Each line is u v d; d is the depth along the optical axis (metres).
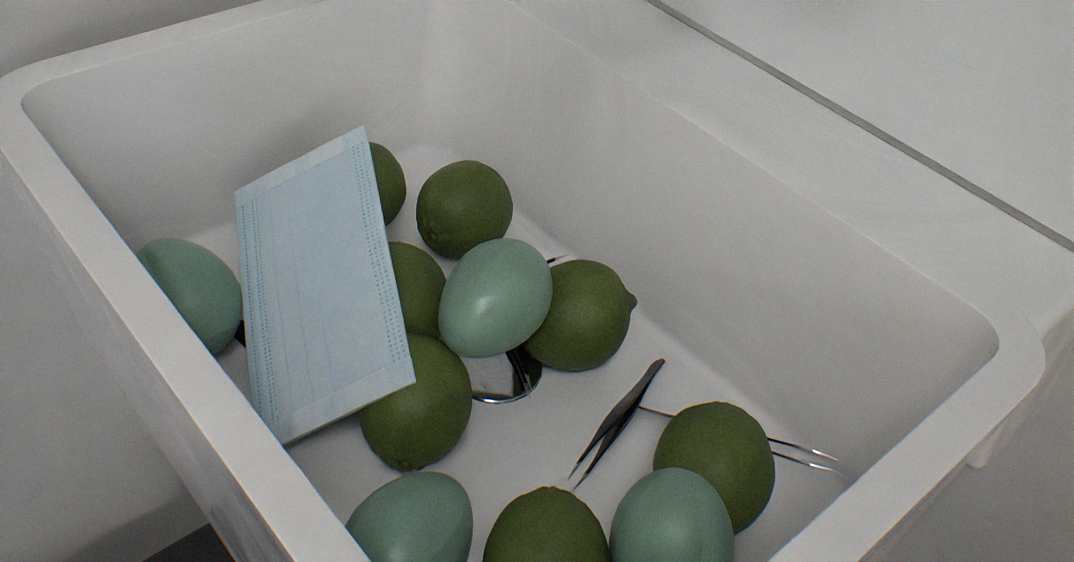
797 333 0.646
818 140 0.687
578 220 0.764
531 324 0.623
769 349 0.660
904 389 0.601
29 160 0.586
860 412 0.620
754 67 0.755
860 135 0.697
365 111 0.816
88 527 0.953
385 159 0.746
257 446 0.448
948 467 0.478
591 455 0.628
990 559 0.722
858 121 0.716
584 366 0.663
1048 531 0.684
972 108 0.648
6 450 0.857
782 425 0.656
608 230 0.745
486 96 0.823
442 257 0.756
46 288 0.817
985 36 0.631
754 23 0.756
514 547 0.510
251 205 0.698
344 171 0.683
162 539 1.024
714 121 0.692
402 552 0.504
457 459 0.616
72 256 0.546
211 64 0.722
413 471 0.606
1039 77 0.613
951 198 0.649
